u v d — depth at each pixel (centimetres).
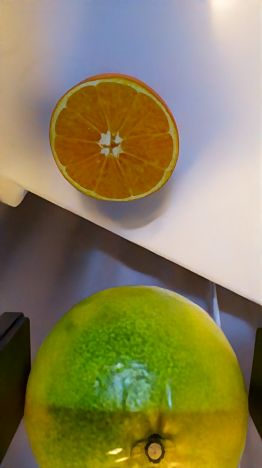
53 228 36.3
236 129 19.4
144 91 15.5
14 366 8.7
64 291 31.9
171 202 23.1
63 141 17.5
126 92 15.6
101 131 16.9
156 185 18.5
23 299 28.5
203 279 43.7
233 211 23.1
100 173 18.5
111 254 38.2
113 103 16.0
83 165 18.3
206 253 25.8
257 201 22.4
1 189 25.0
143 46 17.1
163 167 17.8
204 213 23.4
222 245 25.1
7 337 8.4
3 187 24.9
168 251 26.0
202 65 17.4
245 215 23.2
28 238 32.6
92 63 17.8
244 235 24.4
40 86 18.8
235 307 44.4
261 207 22.7
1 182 24.6
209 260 26.2
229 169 21.1
